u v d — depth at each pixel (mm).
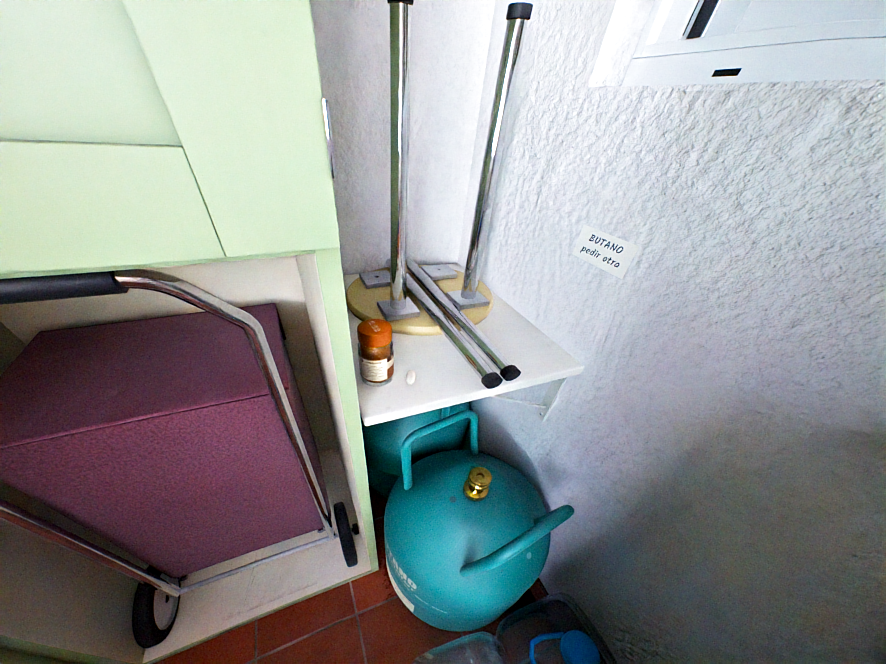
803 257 282
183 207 194
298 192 209
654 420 437
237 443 517
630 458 487
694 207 342
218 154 183
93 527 534
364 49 512
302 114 184
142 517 558
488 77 578
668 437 425
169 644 743
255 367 507
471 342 562
